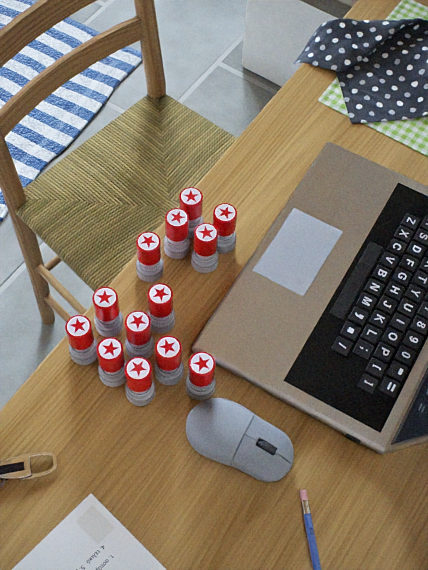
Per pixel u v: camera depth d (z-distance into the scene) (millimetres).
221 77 2081
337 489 784
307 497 774
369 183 959
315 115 1033
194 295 892
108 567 740
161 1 2224
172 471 789
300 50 1926
